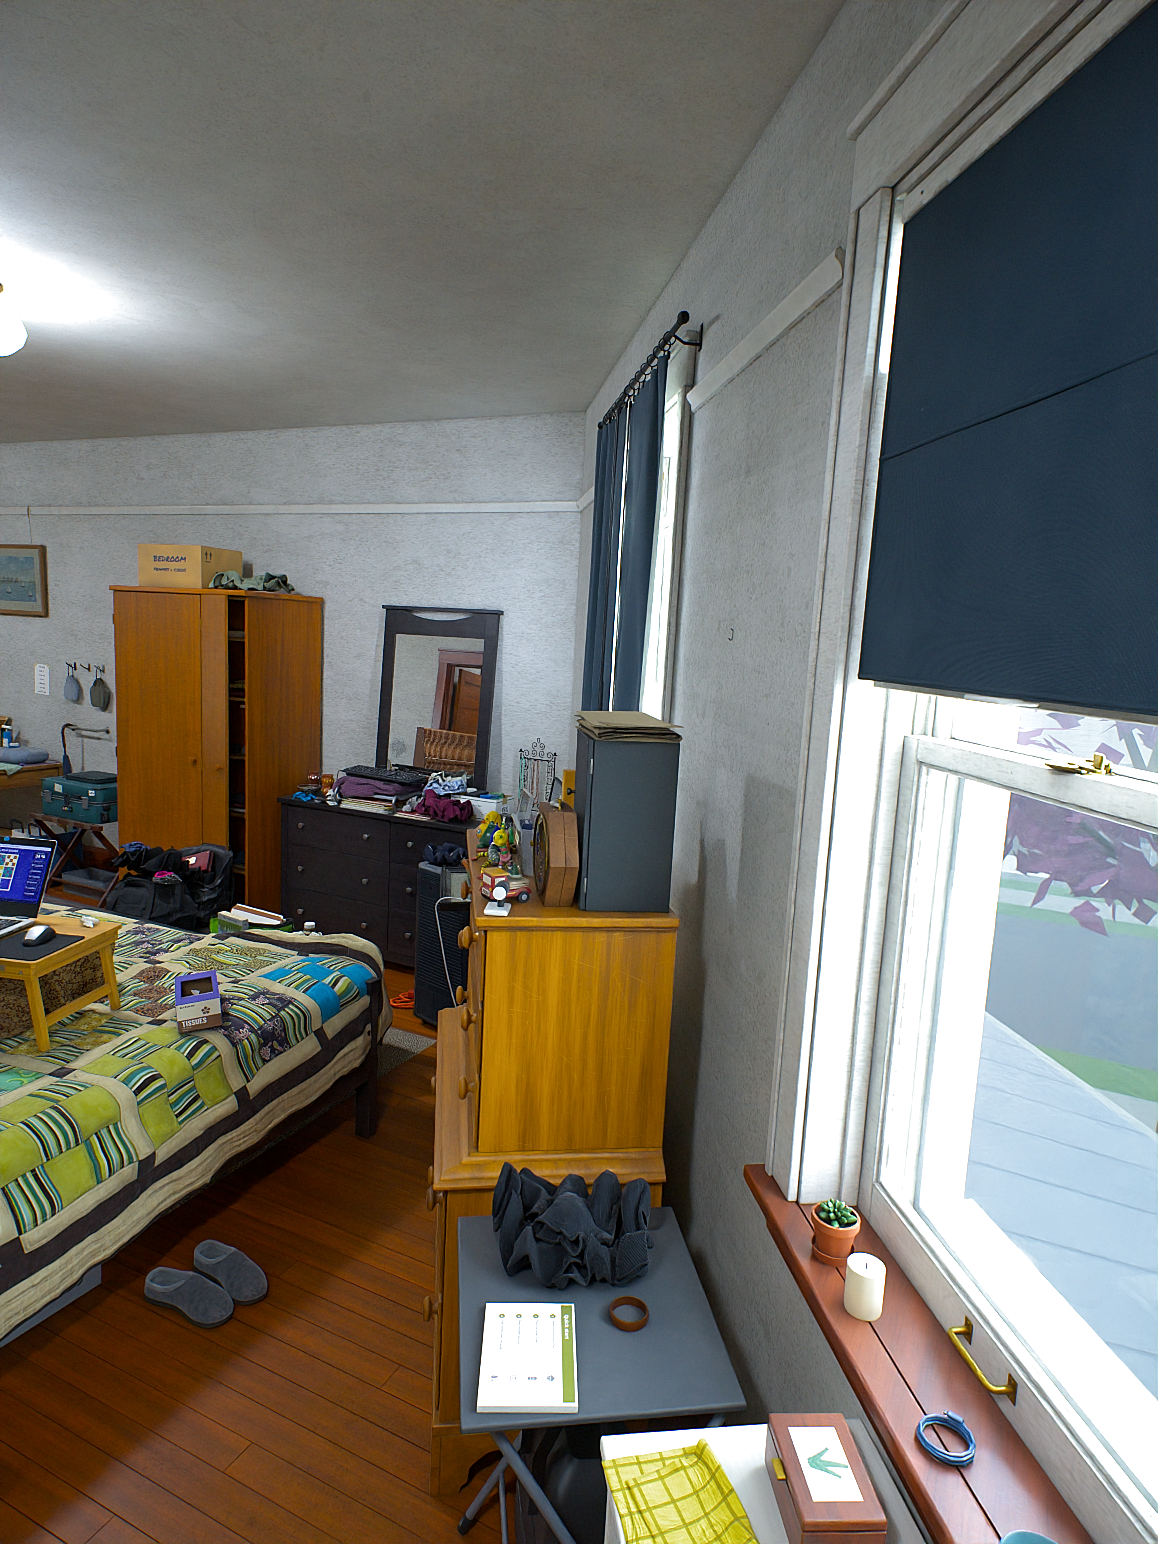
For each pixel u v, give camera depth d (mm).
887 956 1559
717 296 2326
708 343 2394
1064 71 1029
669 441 3160
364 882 4871
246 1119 2712
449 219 2521
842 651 1500
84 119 2132
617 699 2953
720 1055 2106
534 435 4703
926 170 1312
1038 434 1057
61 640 6444
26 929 2756
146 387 4609
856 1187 1633
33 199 2565
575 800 2047
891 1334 1342
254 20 1744
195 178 2378
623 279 2871
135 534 6020
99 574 6207
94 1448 2068
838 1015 1591
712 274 2379
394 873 4812
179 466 5787
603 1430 1653
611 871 1893
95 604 6256
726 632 2158
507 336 3482
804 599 1692
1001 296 1138
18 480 6452
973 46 1159
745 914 1963
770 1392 1749
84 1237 2257
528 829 2226
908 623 1335
